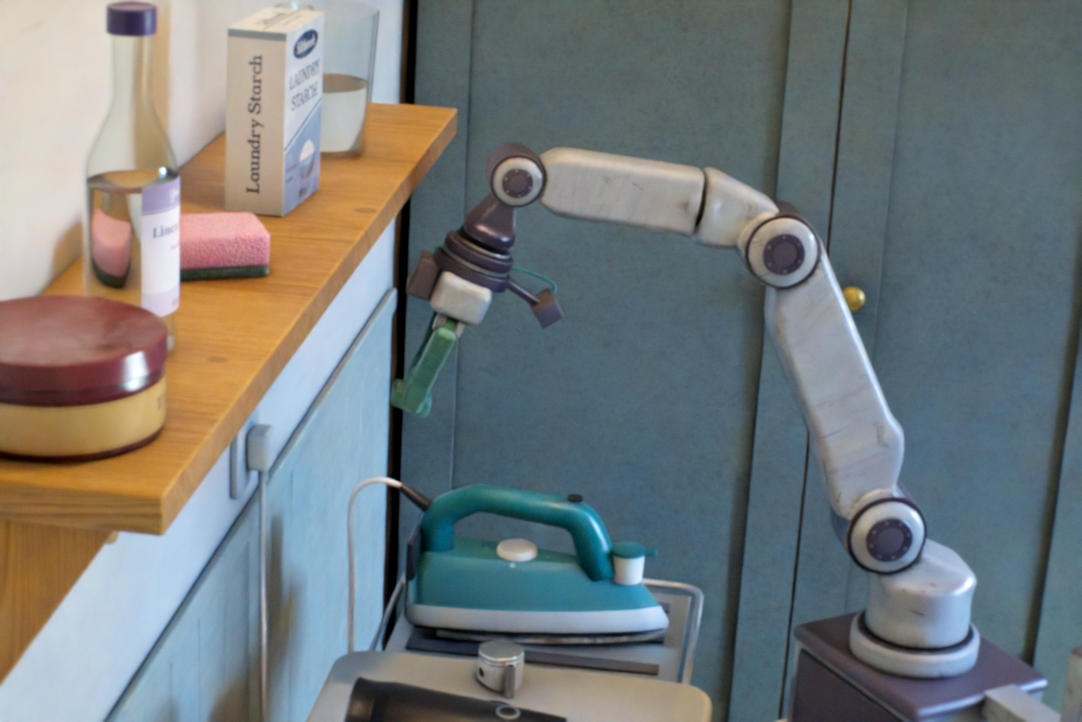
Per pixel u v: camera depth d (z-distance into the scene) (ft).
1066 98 9.347
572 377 10.011
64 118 5.317
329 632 9.156
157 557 6.515
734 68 9.485
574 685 7.334
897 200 9.577
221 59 6.708
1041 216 9.520
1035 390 9.766
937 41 9.341
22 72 4.991
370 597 10.045
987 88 9.377
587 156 6.468
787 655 10.420
